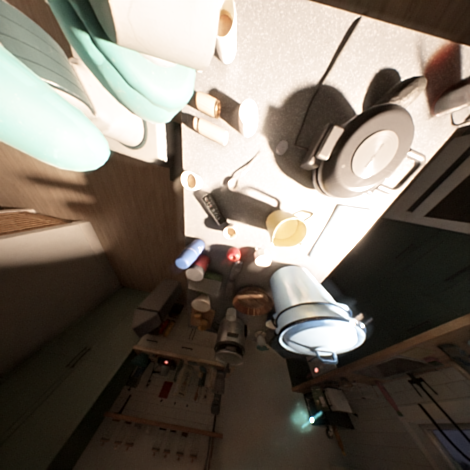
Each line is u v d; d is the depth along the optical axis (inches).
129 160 48.07
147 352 63.03
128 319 73.98
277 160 14.90
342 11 9.52
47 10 31.60
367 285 48.81
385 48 10.18
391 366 46.83
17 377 47.99
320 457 56.82
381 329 41.55
